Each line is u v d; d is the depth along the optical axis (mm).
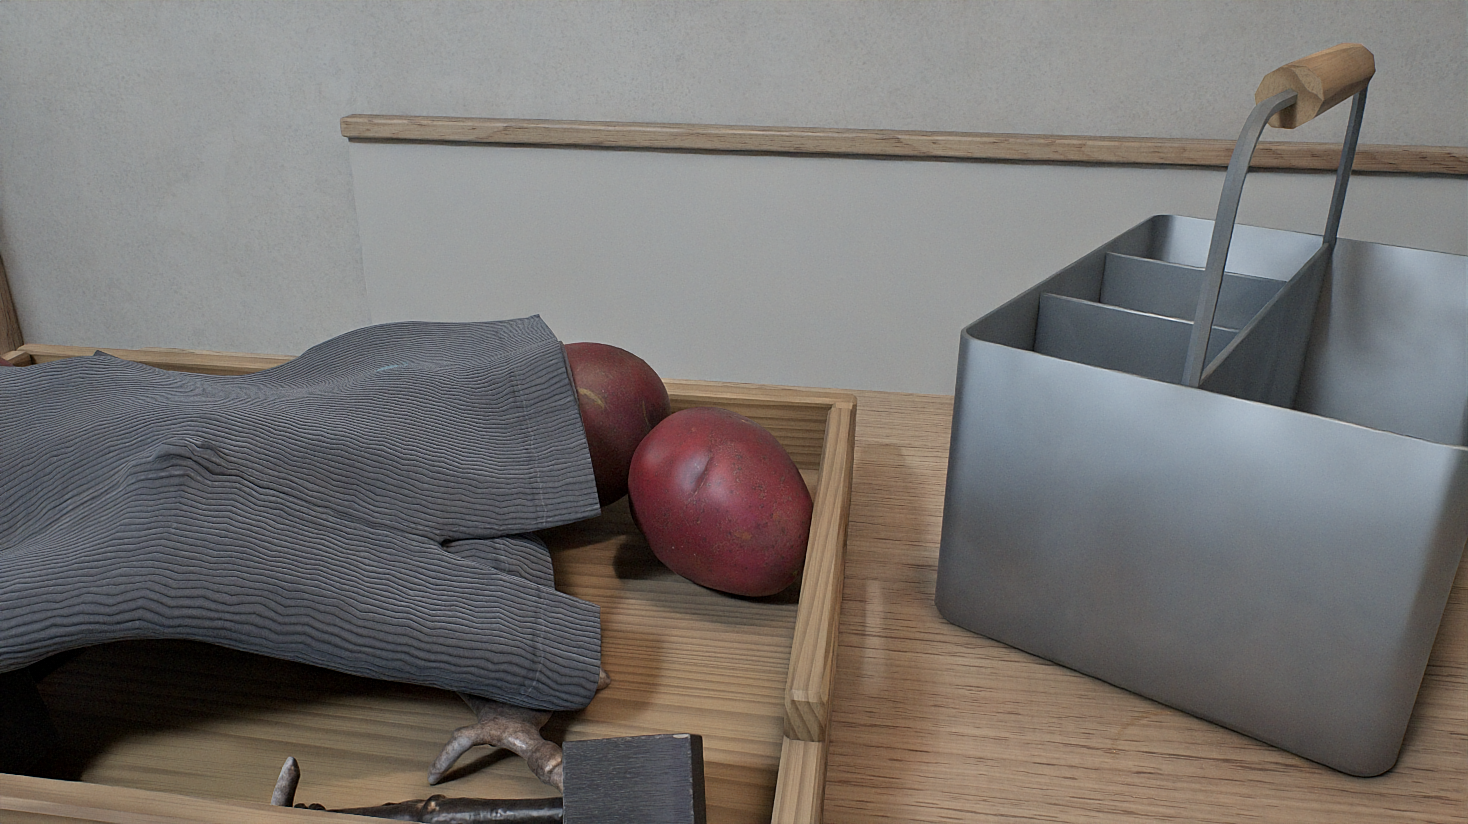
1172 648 392
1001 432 405
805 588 356
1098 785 367
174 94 1152
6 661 303
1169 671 395
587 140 1070
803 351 1137
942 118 1048
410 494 388
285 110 1141
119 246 1232
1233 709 385
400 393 437
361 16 1091
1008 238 1061
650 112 1087
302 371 507
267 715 380
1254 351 437
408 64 1103
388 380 446
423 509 386
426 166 1117
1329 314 553
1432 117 987
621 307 1147
